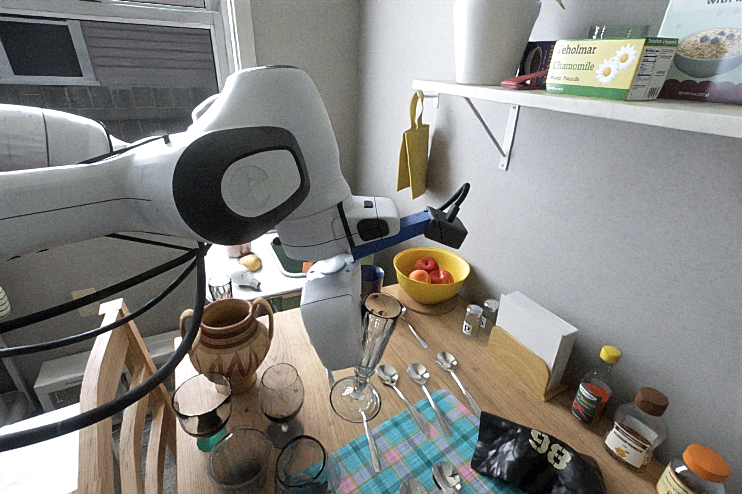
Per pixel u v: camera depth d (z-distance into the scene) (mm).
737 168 519
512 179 873
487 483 616
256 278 1193
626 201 653
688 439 632
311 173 341
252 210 286
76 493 401
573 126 717
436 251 1125
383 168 1441
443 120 1065
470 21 646
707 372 590
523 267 887
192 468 624
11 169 542
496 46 648
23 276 1302
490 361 865
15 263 1276
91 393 513
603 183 684
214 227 276
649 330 656
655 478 639
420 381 800
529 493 603
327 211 359
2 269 1268
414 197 1129
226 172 268
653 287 638
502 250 940
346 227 363
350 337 349
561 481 599
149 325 1566
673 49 458
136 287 1478
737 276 538
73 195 304
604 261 706
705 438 610
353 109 1556
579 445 686
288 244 378
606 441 670
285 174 303
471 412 739
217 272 1218
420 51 1109
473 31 650
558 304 816
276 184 297
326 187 356
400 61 1213
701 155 551
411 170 1090
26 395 1432
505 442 635
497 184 918
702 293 578
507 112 854
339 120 1549
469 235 1045
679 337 616
